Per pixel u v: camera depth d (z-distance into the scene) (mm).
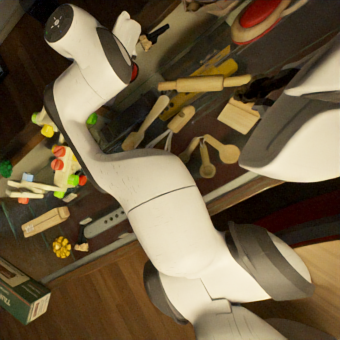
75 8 420
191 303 386
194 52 719
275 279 329
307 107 277
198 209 339
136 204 365
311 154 261
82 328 1956
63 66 1953
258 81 357
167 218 337
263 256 330
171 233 334
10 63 2280
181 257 329
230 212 1363
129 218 389
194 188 354
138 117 893
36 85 2116
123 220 1350
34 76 2125
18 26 2207
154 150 380
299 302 669
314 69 203
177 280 398
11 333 2432
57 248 846
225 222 1379
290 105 289
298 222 1105
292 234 1040
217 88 557
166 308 413
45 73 2057
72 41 429
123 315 1755
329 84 200
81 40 426
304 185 1200
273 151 282
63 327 2063
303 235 1027
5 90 2331
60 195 758
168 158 364
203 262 328
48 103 497
